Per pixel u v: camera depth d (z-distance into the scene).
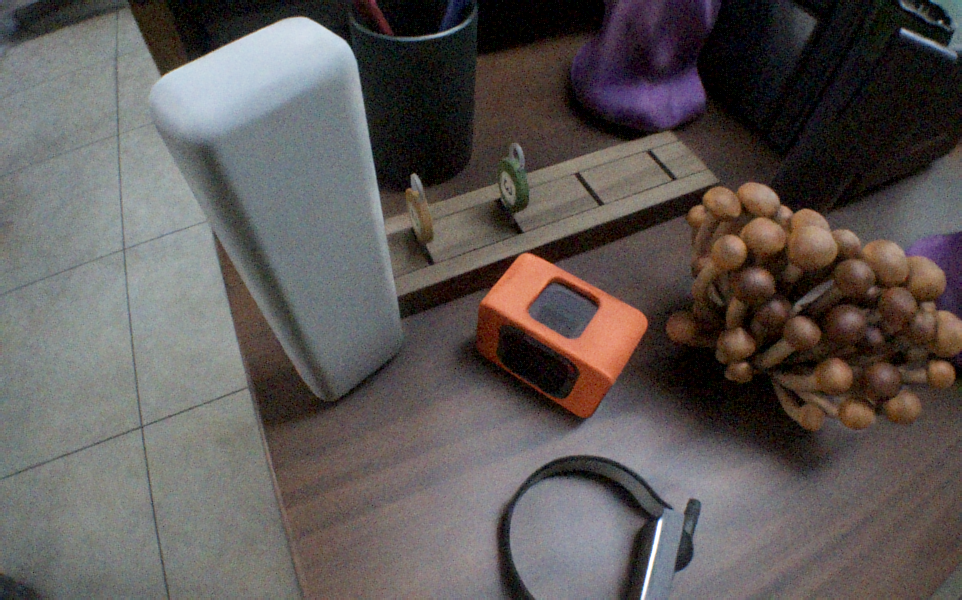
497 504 0.213
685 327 0.209
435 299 0.260
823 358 0.212
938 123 0.266
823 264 0.167
